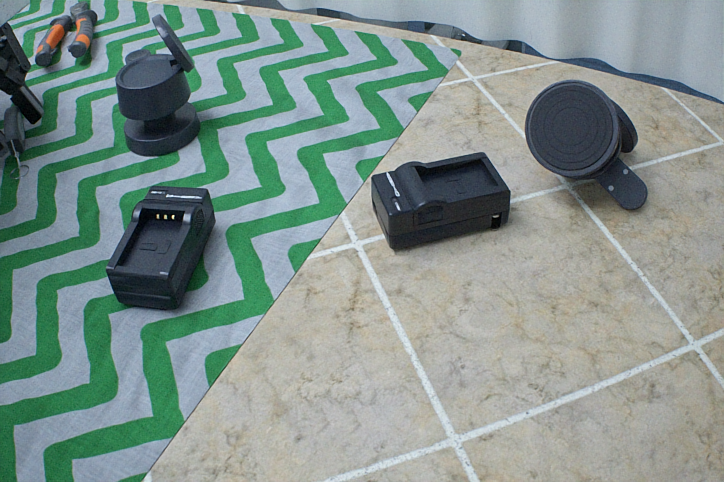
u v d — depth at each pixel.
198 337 0.476
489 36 0.744
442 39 0.753
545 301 0.481
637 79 2.104
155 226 0.513
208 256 0.532
